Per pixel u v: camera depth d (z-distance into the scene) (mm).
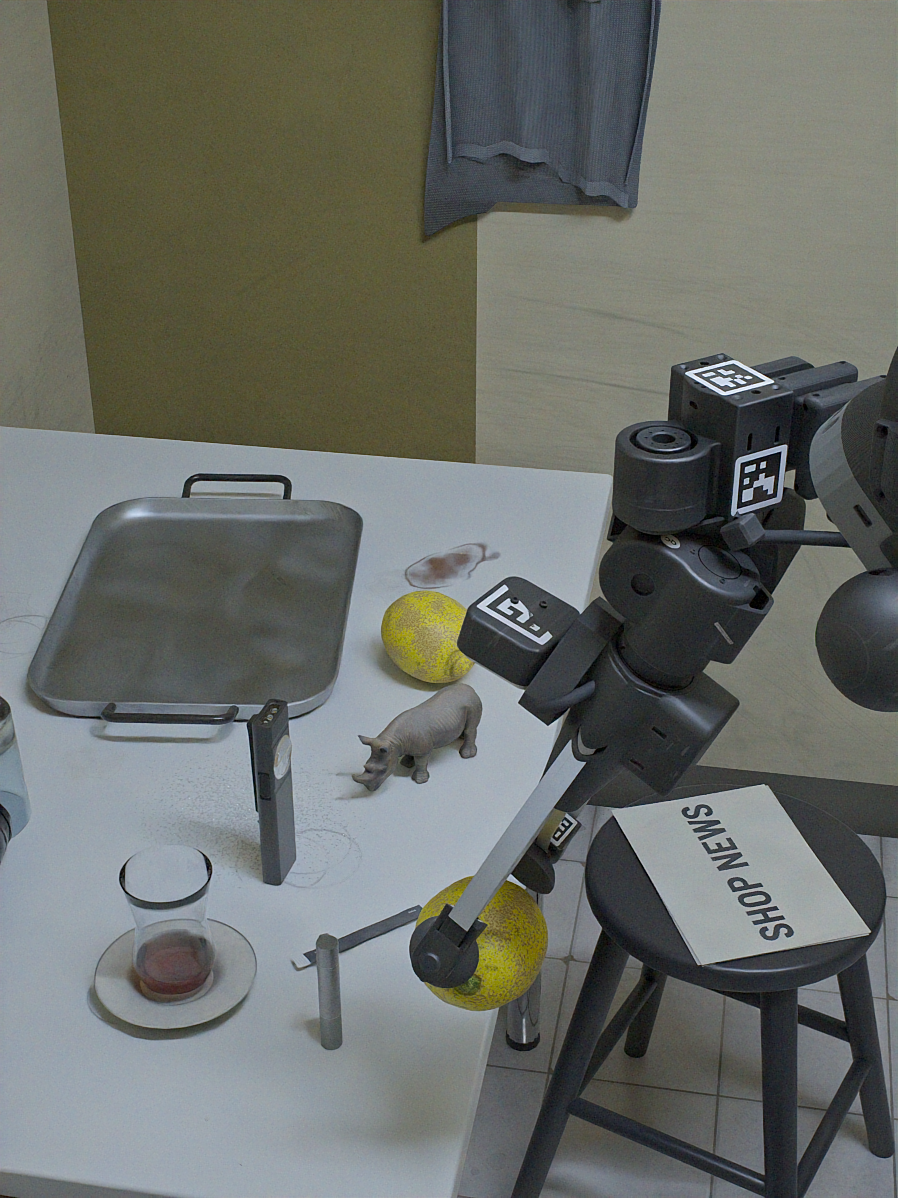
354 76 2112
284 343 2304
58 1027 1171
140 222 2256
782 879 1746
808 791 2506
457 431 2323
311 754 1432
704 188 2104
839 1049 2170
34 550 1720
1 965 1222
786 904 1714
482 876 927
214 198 2221
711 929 1682
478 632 898
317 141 2160
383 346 2281
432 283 2226
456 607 1496
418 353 2277
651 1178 2001
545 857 1037
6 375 2117
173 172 2214
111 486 1835
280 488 1830
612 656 874
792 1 1981
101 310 2328
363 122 2138
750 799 1856
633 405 2259
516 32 1986
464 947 952
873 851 2494
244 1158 1077
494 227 2174
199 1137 1091
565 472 1858
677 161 2093
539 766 1417
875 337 2157
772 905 1713
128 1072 1137
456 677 1499
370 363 2296
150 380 2367
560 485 1833
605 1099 2102
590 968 1778
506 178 2117
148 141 2200
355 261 2230
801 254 2122
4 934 1249
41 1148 1084
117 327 2336
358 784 1397
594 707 879
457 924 946
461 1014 1180
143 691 1505
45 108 2159
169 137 2192
